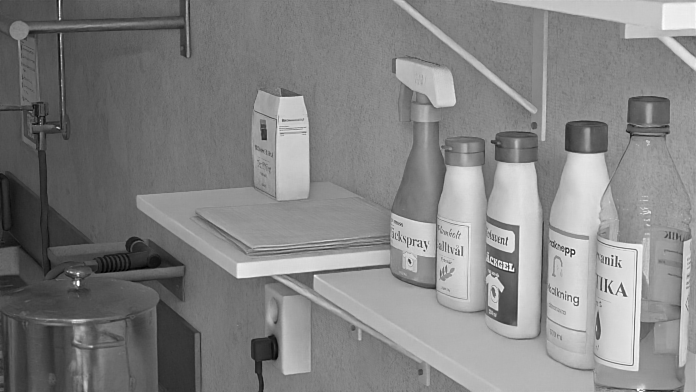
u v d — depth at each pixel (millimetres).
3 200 4445
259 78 2651
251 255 1945
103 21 2920
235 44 2748
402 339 1647
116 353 2553
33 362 2545
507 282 1603
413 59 1811
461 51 1765
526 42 1838
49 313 2529
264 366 2728
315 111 2437
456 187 1691
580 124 1502
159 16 3143
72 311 2531
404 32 2132
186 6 2959
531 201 1590
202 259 3000
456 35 1995
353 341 2365
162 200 2258
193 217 2135
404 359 2204
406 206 1807
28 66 4248
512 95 1797
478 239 1691
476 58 1951
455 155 1685
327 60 2380
